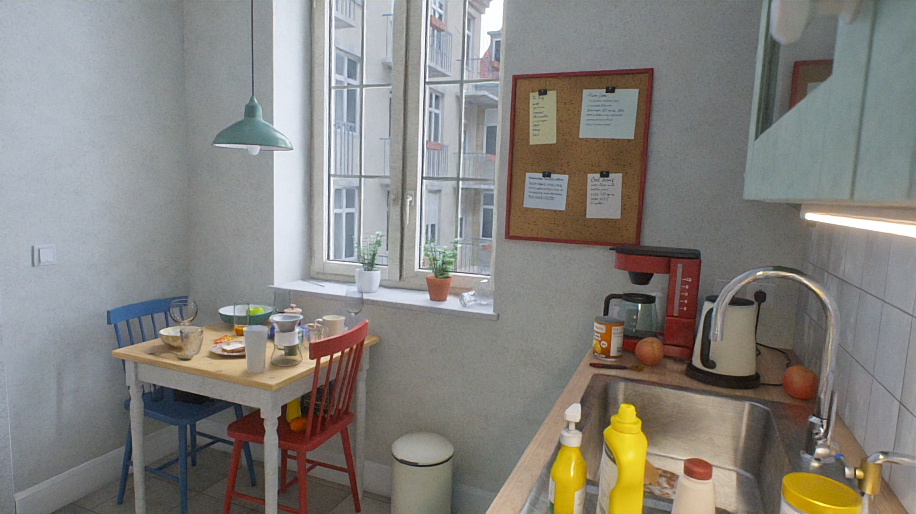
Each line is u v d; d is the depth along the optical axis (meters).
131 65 2.475
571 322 2.107
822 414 1.027
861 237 1.220
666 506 0.870
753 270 1.051
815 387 1.335
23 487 2.200
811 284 1.012
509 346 2.215
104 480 2.498
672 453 1.402
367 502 2.447
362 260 2.557
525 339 2.186
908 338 0.930
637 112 1.928
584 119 1.999
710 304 1.467
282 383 1.831
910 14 0.179
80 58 2.268
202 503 2.395
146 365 2.075
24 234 2.129
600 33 1.962
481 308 2.295
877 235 1.121
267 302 2.678
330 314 2.540
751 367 1.435
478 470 2.325
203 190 2.766
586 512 0.852
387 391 2.462
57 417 2.300
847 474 0.861
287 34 2.592
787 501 0.697
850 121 0.236
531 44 2.060
